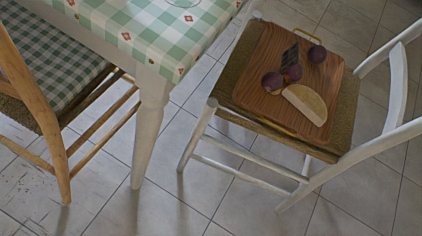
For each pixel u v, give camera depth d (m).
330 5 2.018
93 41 0.622
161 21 0.512
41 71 0.714
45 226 1.001
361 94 1.684
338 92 0.942
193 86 1.422
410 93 1.793
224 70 0.913
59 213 1.030
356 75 1.046
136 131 0.778
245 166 1.291
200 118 0.881
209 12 0.552
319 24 1.890
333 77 1.000
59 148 0.737
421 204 1.428
